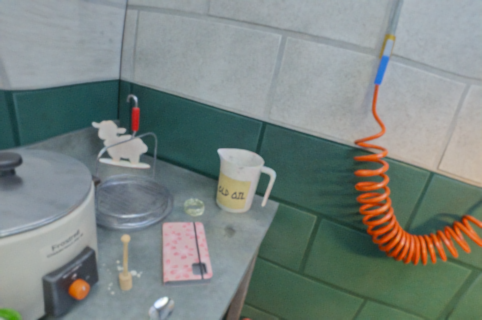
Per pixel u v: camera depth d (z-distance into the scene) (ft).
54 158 1.381
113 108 2.887
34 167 1.226
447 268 2.273
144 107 2.835
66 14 1.997
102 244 1.675
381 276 2.518
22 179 1.117
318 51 2.128
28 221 0.950
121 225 1.834
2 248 0.909
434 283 2.355
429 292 2.397
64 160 1.400
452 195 2.085
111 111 2.873
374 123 2.149
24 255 0.961
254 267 2.988
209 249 1.848
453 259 2.233
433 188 2.127
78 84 2.361
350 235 2.501
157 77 2.676
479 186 1.999
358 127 2.198
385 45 1.839
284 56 2.224
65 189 1.172
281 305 3.029
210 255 1.799
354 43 2.024
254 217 2.301
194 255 1.694
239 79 2.407
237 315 3.074
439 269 2.301
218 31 2.341
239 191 2.205
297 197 2.562
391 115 2.089
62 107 2.267
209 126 2.647
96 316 1.218
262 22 2.197
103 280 1.428
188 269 1.582
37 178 1.154
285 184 2.563
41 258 1.011
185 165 2.891
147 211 2.078
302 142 2.387
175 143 2.842
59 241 1.063
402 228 2.316
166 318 1.299
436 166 2.079
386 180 2.050
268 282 2.987
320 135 2.321
